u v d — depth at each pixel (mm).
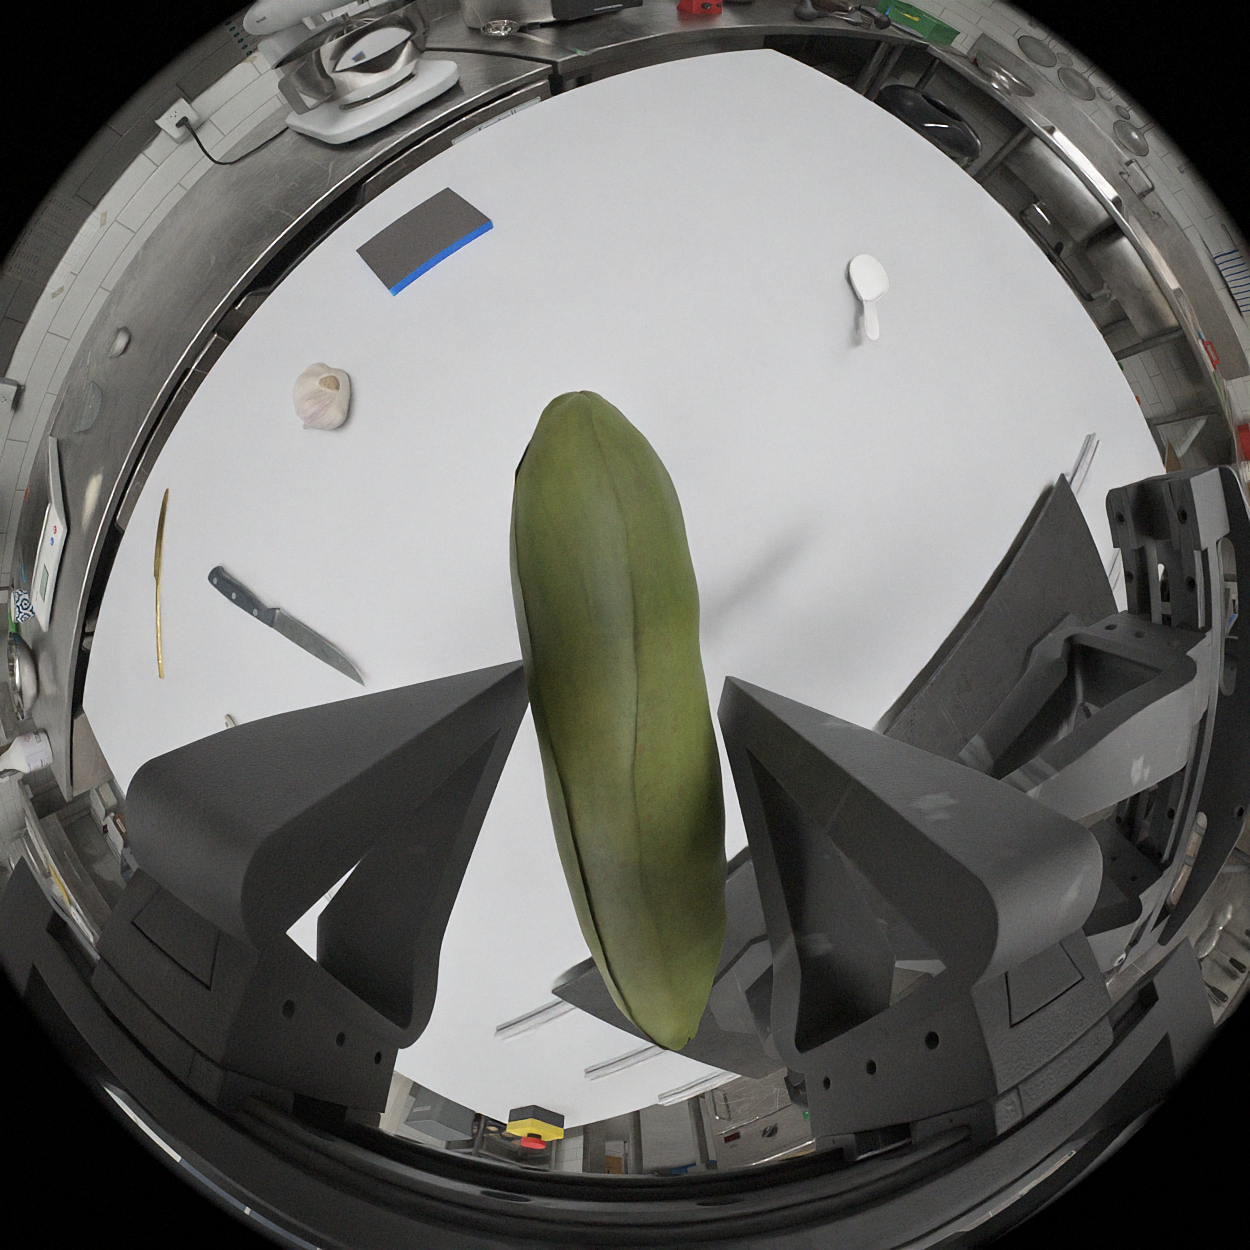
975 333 344
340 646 353
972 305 341
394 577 350
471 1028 393
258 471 337
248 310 366
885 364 346
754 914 356
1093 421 354
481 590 353
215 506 337
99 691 344
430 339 334
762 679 365
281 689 354
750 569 358
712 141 318
